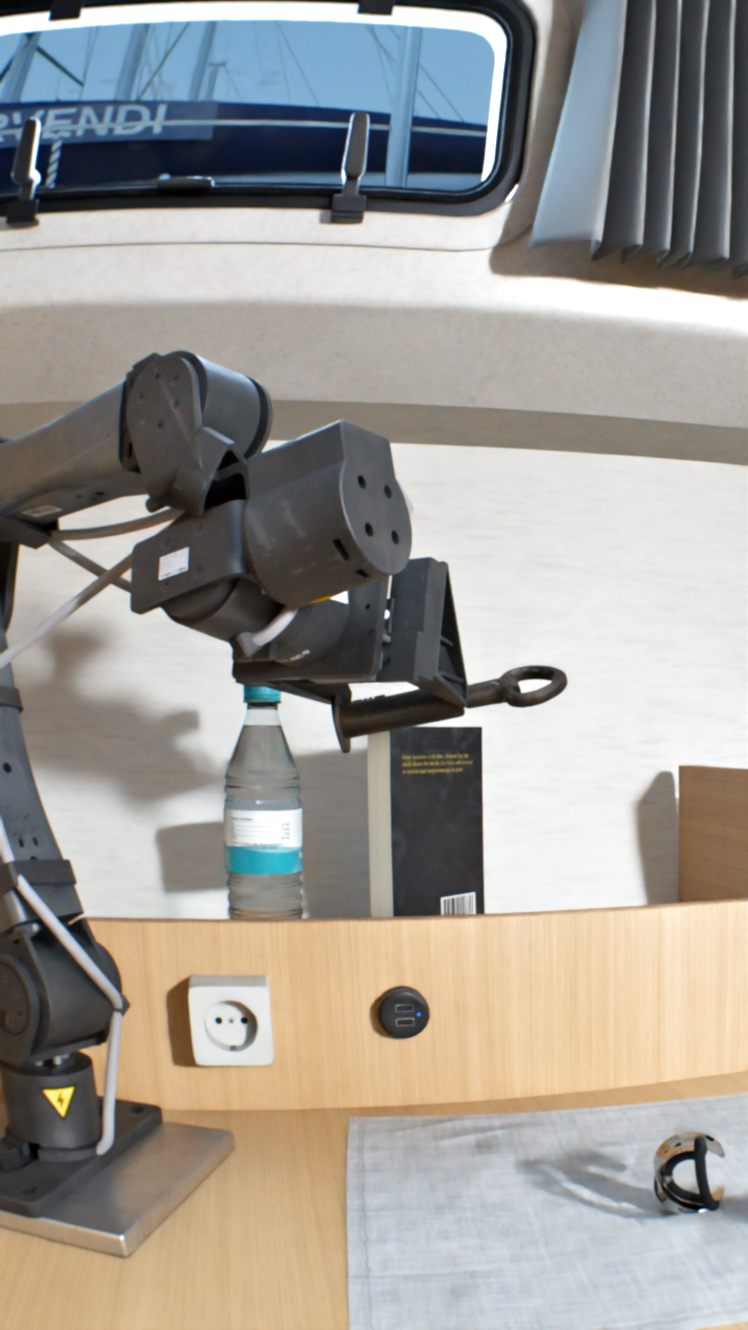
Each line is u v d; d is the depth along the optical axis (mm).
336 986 755
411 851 851
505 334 852
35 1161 513
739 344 893
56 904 551
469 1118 731
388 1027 750
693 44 724
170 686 969
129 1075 699
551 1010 806
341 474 454
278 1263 481
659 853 1059
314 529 455
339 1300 448
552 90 780
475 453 1089
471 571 1074
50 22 638
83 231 700
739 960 858
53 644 941
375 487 479
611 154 713
